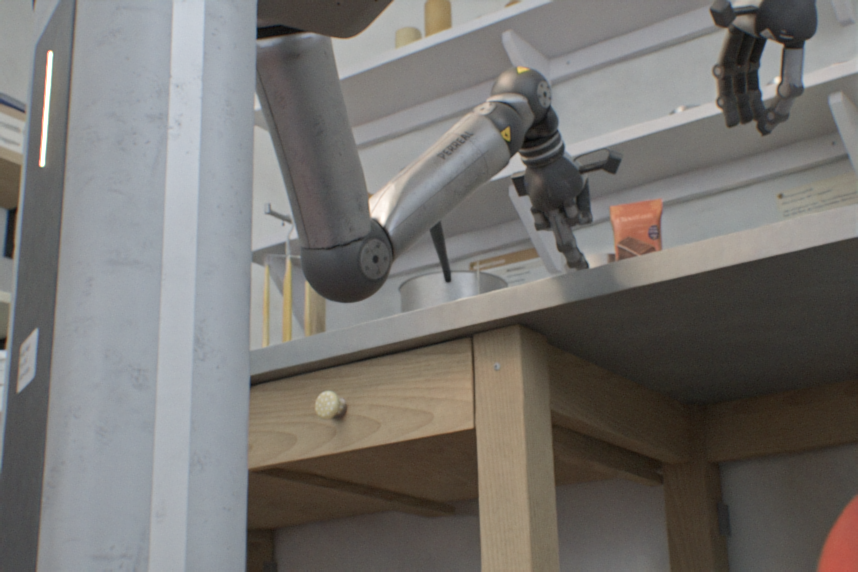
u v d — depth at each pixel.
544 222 1.693
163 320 0.771
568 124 2.439
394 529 2.430
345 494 2.065
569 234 1.692
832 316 1.649
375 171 2.683
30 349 0.837
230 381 0.785
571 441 1.849
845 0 2.115
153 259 0.780
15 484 0.822
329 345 1.761
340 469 1.956
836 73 1.939
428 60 2.462
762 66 2.241
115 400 0.745
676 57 2.343
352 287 1.394
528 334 1.648
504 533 1.569
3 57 3.222
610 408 1.839
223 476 0.764
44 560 0.737
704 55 2.312
